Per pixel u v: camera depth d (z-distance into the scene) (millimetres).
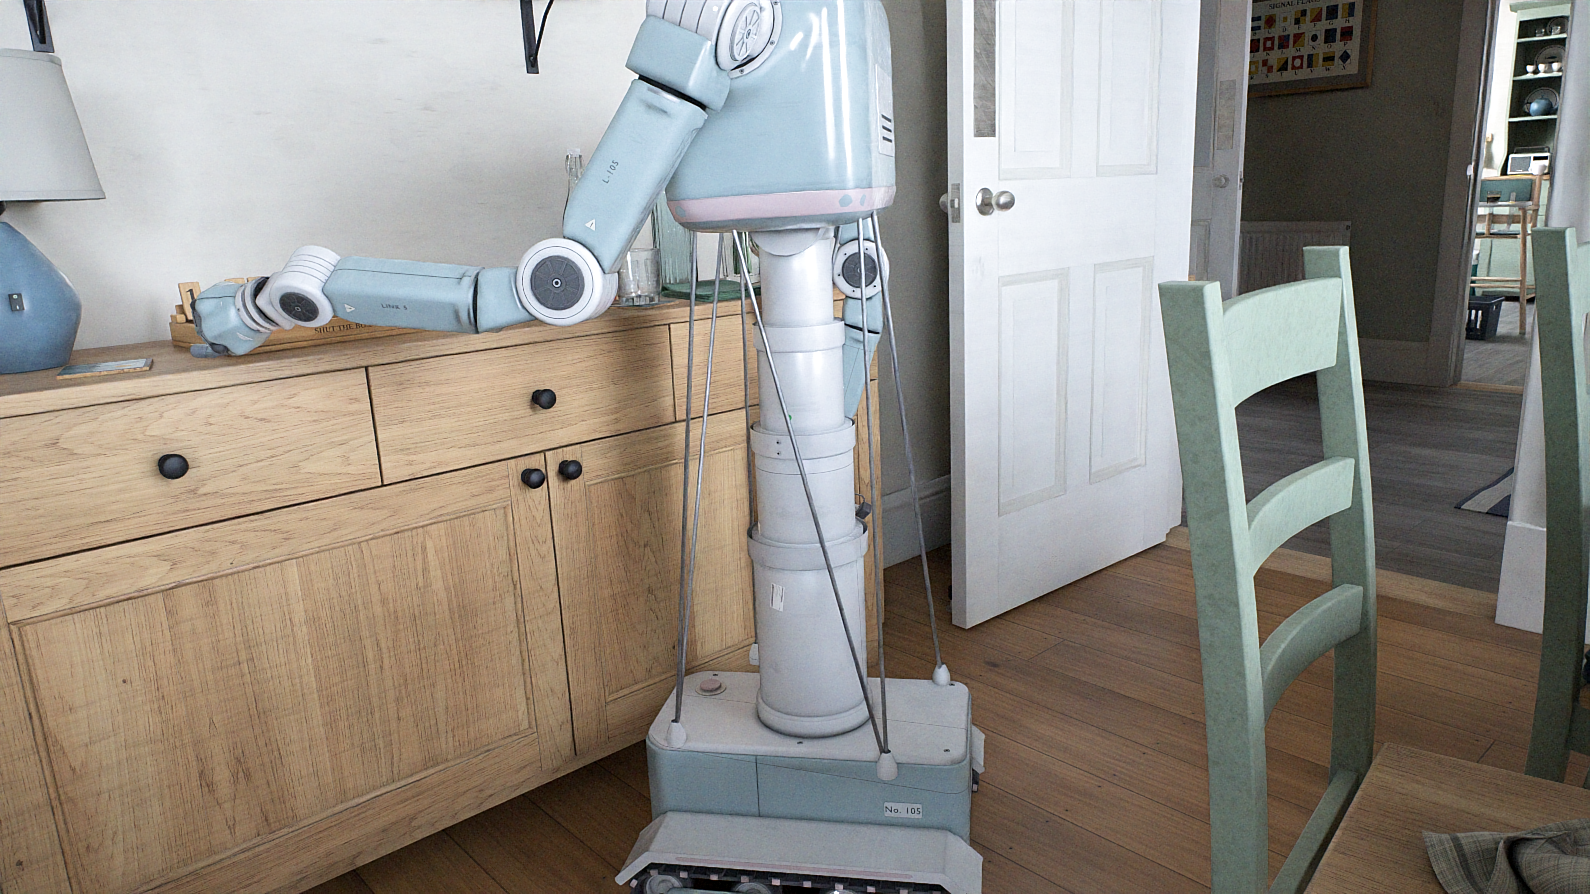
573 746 1729
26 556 1186
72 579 1220
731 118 1173
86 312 1546
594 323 1622
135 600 1273
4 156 1213
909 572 2782
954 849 1415
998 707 2047
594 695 1743
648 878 1462
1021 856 1592
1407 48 4648
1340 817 950
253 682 1380
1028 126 2264
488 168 1930
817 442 1399
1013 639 2347
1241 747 712
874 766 1439
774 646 1480
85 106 1509
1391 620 2358
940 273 2828
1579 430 1058
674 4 1042
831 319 1412
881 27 1334
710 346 1486
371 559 1462
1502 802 903
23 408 1152
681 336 1756
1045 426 2470
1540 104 7312
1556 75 7196
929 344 2840
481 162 1919
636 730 1814
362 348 1397
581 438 1654
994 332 2288
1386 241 4859
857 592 1479
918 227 2742
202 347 1261
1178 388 688
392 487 1460
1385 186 4818
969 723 1533
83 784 1264
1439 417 4211
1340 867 828
